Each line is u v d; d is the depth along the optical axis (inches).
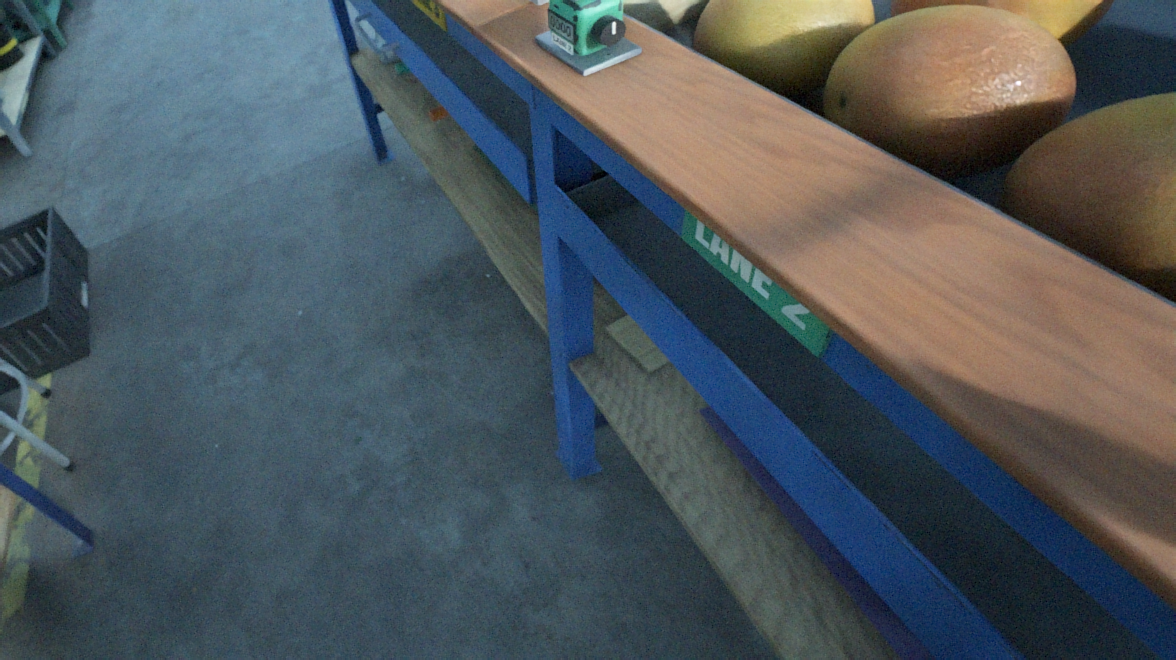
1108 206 11.05
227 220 82.06
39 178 107.97
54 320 67.05
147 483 56.81
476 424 51.08
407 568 44.87
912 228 11.83
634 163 15.58
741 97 15.78
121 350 70.51
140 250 83.30
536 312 39.18
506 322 57.25
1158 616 9.91
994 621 15.22
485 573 43.10
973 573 15.95
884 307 10.93
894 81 14.25
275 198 82.26
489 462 48.51
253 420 58.15
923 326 10.51
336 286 67.25
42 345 75.10
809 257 12.06
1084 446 8.71
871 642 23.86
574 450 43.06
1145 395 8.91
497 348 55.58
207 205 86.02
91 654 47.43
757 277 15.93
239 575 48.24
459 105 35.34
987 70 13.22
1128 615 10.36
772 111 15.10
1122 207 10.90
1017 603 15.32
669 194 14.62
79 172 104.94
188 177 92.88
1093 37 17.41
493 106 36.86
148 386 65.31
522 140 33.80
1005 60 13.13
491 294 60.06
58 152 113.12
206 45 127.86
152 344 69.65
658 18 23.70
